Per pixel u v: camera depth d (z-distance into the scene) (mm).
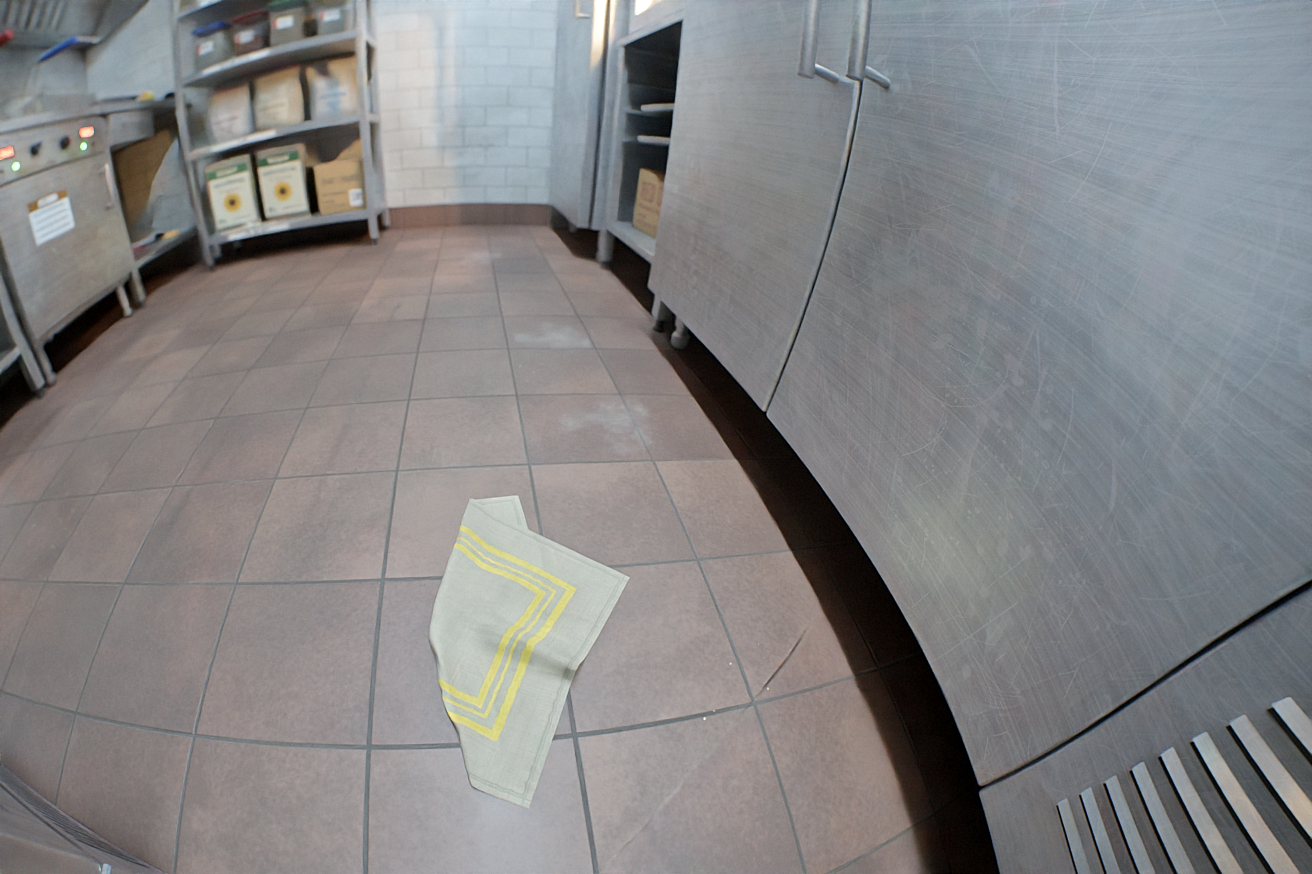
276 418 754
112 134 832
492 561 541
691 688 432
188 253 1792
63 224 780
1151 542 89
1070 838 99
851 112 281
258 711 395
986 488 247
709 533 586
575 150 1282
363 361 904
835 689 421
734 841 320
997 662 226
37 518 556
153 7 729
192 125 1311
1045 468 185
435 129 1605
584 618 490
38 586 459
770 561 553
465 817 343
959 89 142
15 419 820
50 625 420
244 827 311
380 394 808
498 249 1602
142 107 913
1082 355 134
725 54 441
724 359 669
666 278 842
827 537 586
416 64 1359
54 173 649
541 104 1557
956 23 101
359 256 1564
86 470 651
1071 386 150
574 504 618
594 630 480
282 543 552
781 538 583
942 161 203
